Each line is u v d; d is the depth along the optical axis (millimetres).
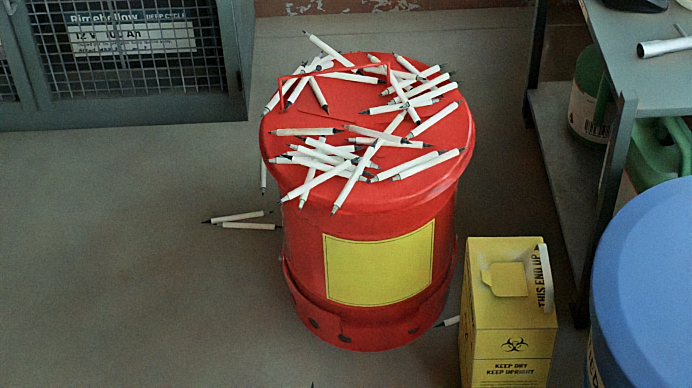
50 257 1789
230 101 2006
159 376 1601
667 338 1073
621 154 1400
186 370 1610
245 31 2080
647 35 1473
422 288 1577
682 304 1107
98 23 1989
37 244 1812
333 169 1386
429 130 1485
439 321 1687
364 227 1431
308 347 1646
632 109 1343
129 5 1840
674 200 1231
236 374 1605
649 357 1056
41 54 1903
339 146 1457
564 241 1826
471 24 2338
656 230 1192
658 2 1503
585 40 2293
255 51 2254
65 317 1689
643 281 1133
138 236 1828
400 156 1442
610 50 1445
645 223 1202
